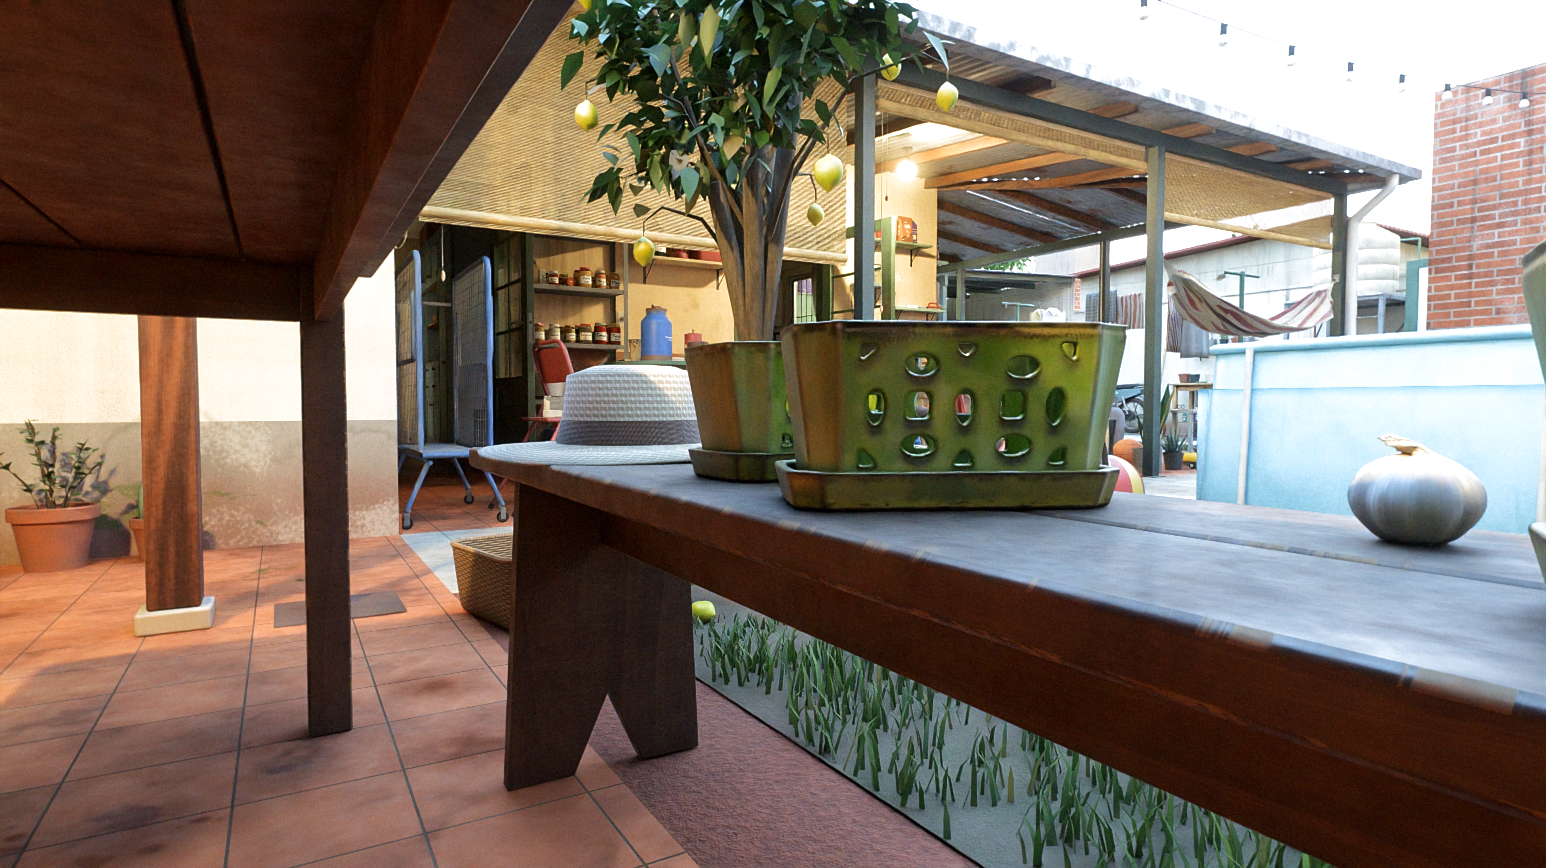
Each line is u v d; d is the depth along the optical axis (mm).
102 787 1109
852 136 6414
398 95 367
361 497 3139
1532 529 275
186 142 662
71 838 980
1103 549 371
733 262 2101
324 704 1273
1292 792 362
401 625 1906
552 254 6224
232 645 1752
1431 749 202
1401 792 327
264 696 1448
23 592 2247
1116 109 5315
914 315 8077
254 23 454
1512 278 6462
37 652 1708
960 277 10743
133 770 1160
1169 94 5005
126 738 1270
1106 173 7234
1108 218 8814
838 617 655
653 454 907
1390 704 209
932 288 8185
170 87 547
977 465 503
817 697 1435
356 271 777
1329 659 222
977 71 4877
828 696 1338
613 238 3695
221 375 2899
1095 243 9028
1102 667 282
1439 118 6843
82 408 2708
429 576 2442
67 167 734
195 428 1867
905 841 976
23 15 447
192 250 1132
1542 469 2310
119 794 1089
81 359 2703
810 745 1234
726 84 1841
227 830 996
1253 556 355
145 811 1043
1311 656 226
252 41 477
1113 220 8863
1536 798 185
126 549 2779
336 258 767
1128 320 10023
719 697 1450
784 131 1881
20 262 1090
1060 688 468
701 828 1005
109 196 837
